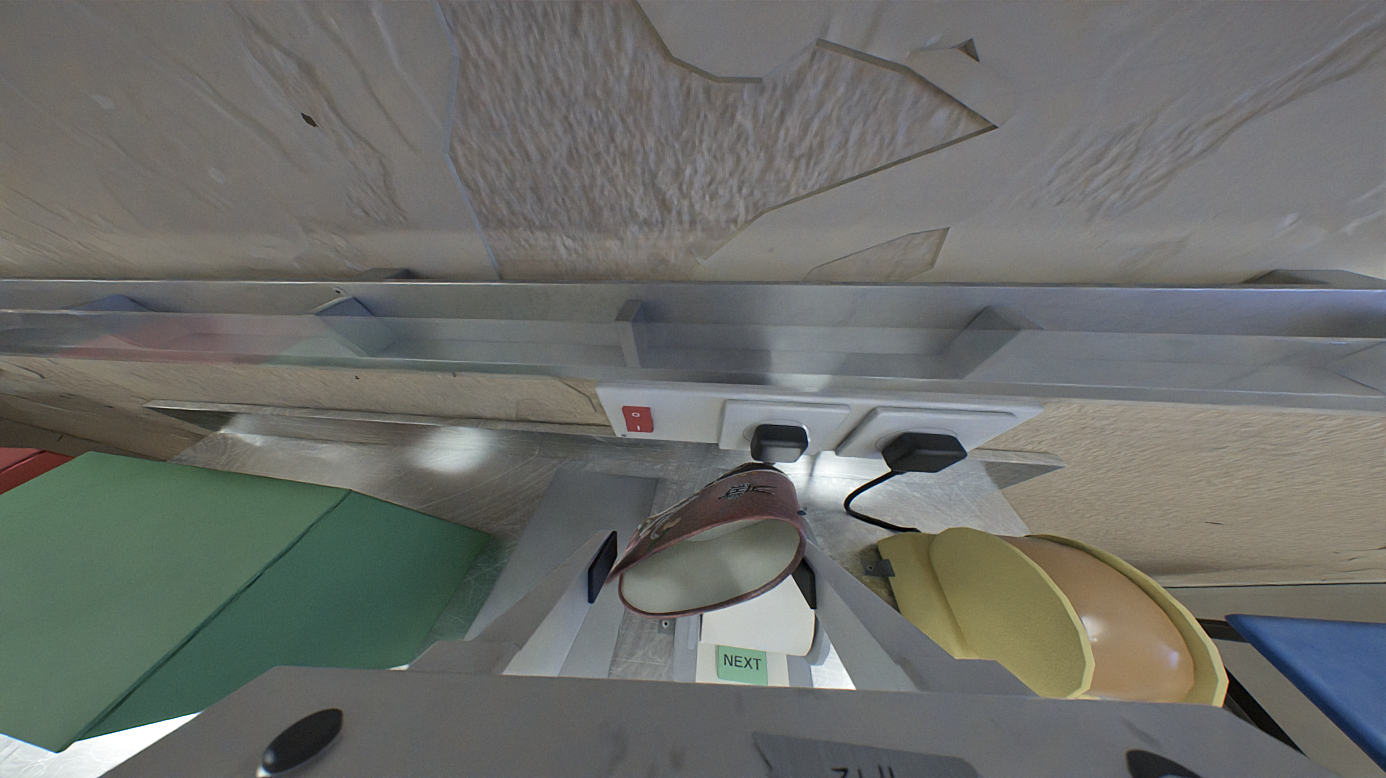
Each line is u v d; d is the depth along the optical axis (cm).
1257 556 49.5
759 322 14.9
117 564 15.6
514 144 12.7
